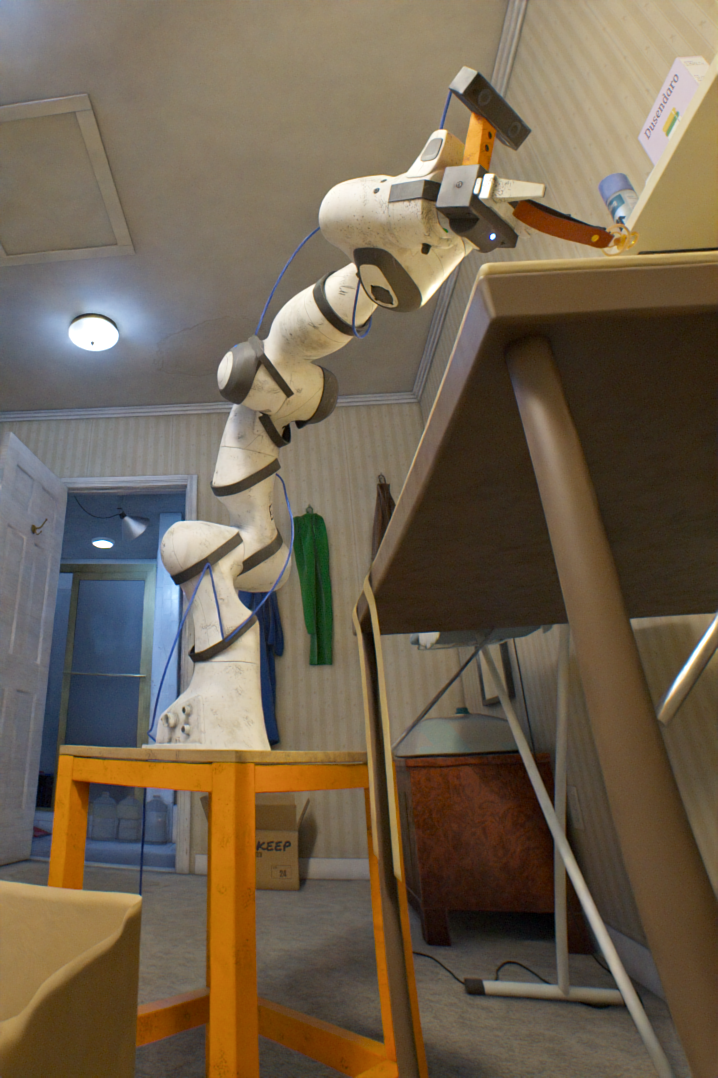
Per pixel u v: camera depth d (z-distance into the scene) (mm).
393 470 3718
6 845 2708
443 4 1936
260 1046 1082
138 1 1992
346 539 3545
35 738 3132
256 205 2724
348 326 980
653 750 189
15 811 2832
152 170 2588
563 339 284
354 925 1888
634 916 1458
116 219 2806
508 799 1844
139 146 2489
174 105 2326
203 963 1511
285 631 3328
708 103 851
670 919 168
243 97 2285
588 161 1604
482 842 1793
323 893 2361
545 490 251
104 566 4967
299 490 3749
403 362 3666
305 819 2817
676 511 472
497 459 393
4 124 2412
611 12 1402
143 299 3280
